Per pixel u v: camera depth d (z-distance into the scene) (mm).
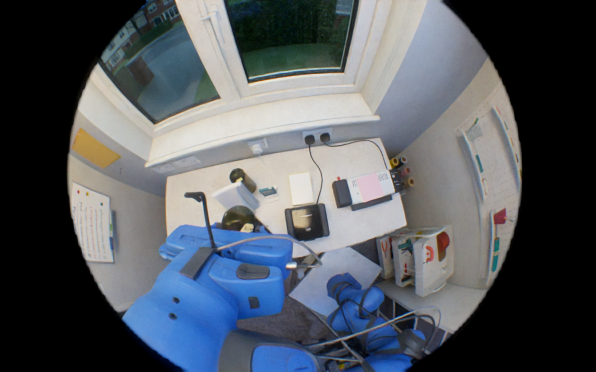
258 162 844
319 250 695
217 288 98
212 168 840
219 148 711
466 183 562
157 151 635
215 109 648
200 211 760
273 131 641
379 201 727
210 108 636
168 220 739
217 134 646
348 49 484
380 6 248
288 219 653
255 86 599
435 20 146
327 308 699
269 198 769
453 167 672
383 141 976
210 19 261
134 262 614
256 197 784
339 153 852
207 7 214
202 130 658
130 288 431
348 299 470
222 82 518
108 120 301
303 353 70
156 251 927
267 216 753
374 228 718
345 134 814
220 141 633
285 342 76
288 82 614
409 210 1227
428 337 264
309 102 689
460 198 618
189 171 838
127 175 658
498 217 244
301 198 731
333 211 754
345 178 806
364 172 815
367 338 251
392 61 403
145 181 820
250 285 113
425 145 925
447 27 143
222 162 855
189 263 103
